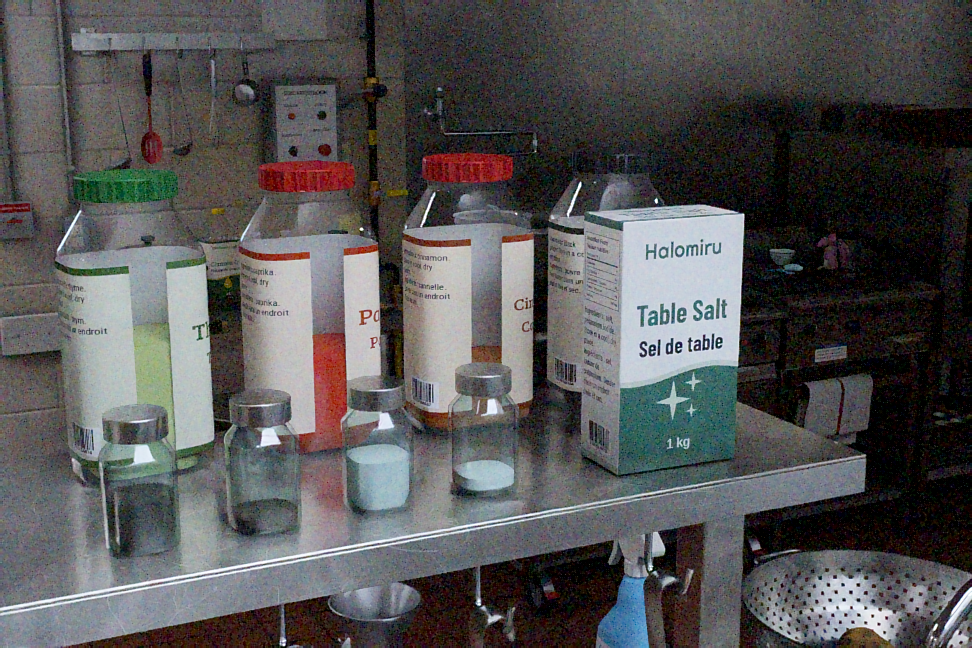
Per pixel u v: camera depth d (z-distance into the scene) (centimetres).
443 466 93.3
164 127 418.6
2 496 87.6
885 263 469.6
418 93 453.2
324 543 79.7
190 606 75.7
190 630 400.8
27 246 407.9
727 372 93.0
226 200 431.9
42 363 416.9
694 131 504.9
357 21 439.0
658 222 88.2
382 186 454.5
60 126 405.0
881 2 531.1
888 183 472.9
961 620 121.7
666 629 400.7
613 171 101.5
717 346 92.2
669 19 490.3
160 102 416.6
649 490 88.6
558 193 484.7
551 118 477.3
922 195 458.7
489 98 465.1
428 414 99.4
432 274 96.8
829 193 501.5
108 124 411.1
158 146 409.3
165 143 419.8
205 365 91.0
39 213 407.5
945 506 502.1
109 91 409.2
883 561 187.1
